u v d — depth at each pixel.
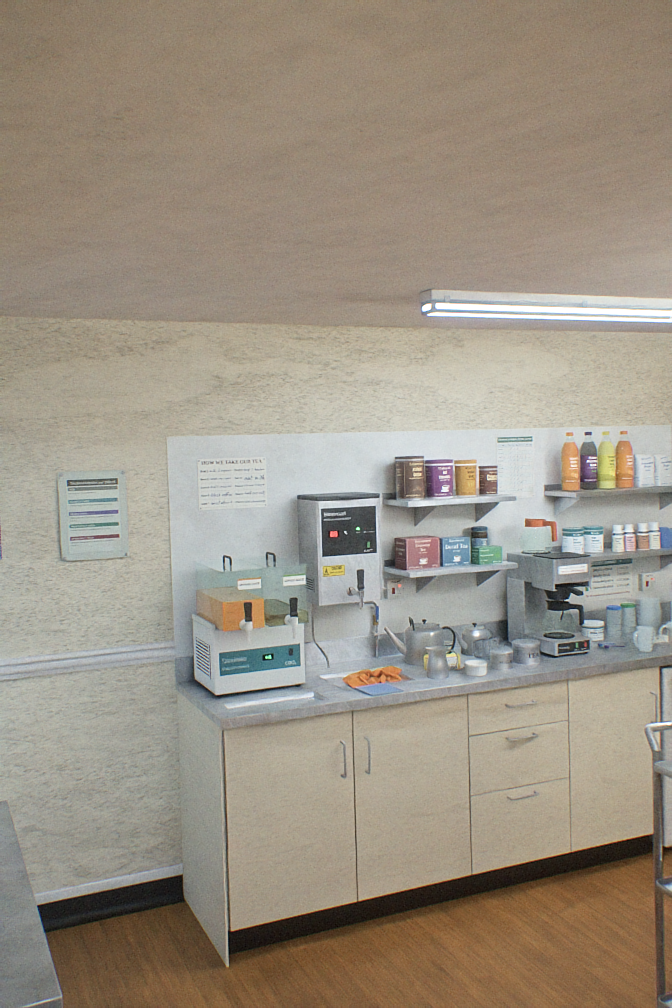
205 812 3.675
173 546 3.968
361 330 4.263
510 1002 3.244
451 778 3.848
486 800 3.918
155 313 3.687
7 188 1.903
